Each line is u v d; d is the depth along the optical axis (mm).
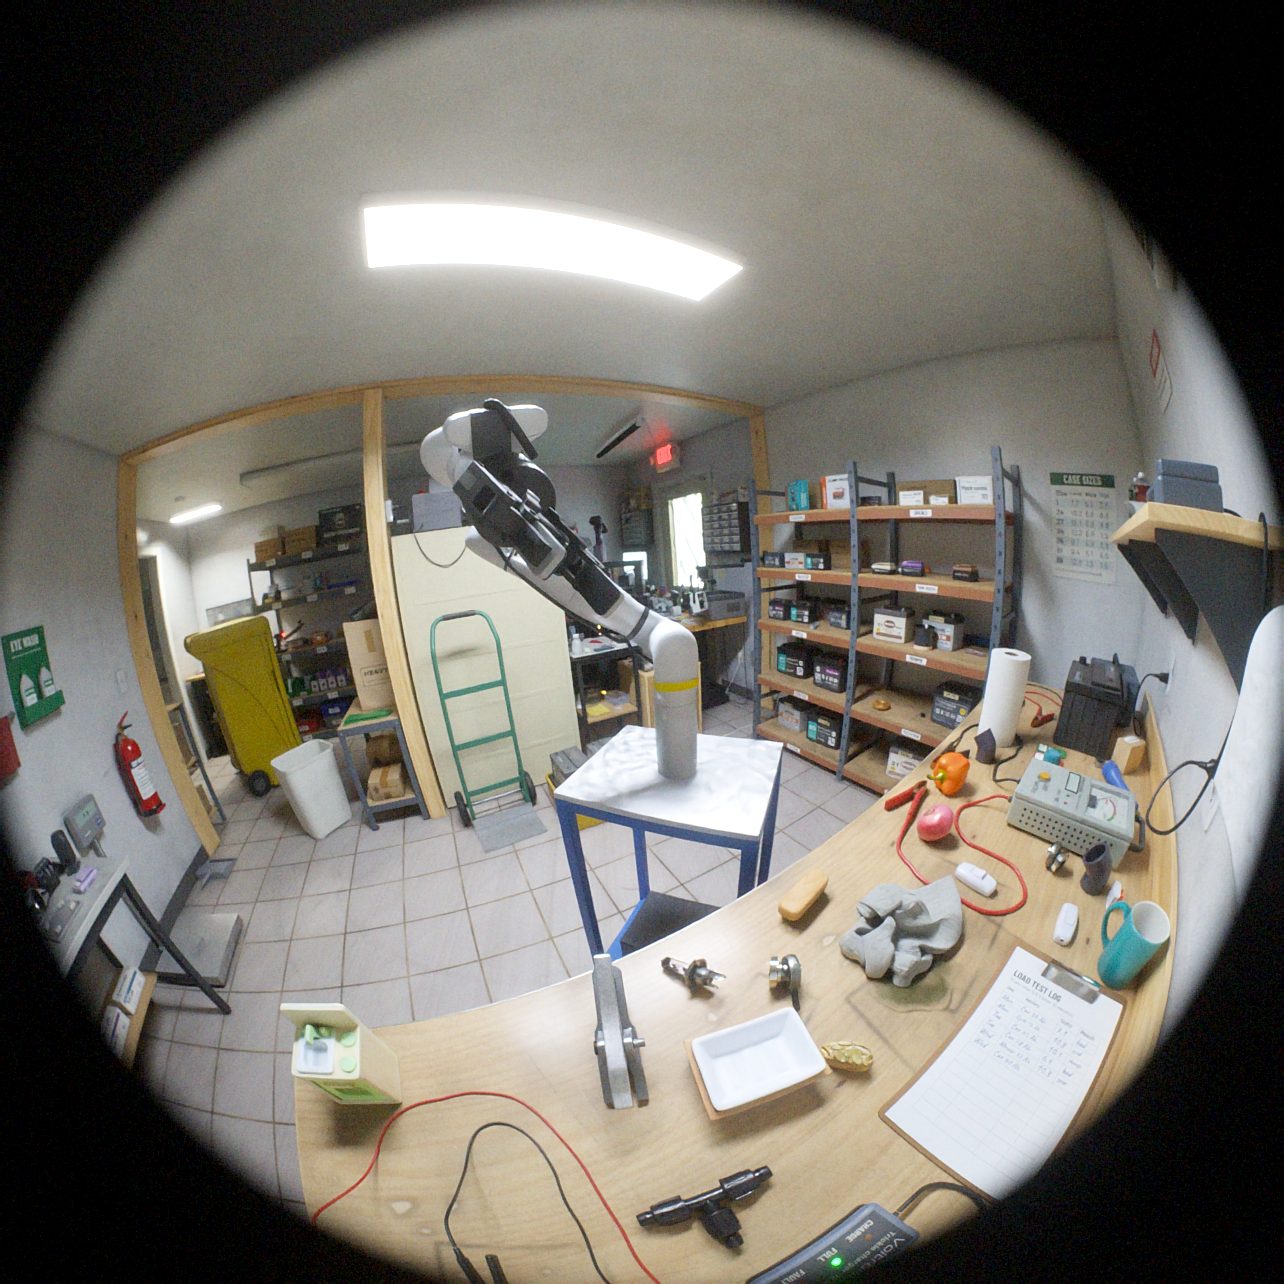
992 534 1497
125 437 700
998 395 1228
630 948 989
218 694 1859
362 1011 842
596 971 323
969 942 321
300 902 1278
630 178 593
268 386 1124
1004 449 1307
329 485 3113
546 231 748
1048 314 681
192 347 582
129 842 711
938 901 396
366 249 601
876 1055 230
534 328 1401
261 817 1859
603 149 478
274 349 898
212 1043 392
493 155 441
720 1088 225
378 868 1625
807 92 230
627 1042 266
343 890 1429
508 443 310
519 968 1159
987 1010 215
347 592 3073
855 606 1905
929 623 1661
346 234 538
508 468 287
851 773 2065
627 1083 218
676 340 1634
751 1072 241
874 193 511
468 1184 118
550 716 2401
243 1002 647
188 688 2378
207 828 1425
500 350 1548
